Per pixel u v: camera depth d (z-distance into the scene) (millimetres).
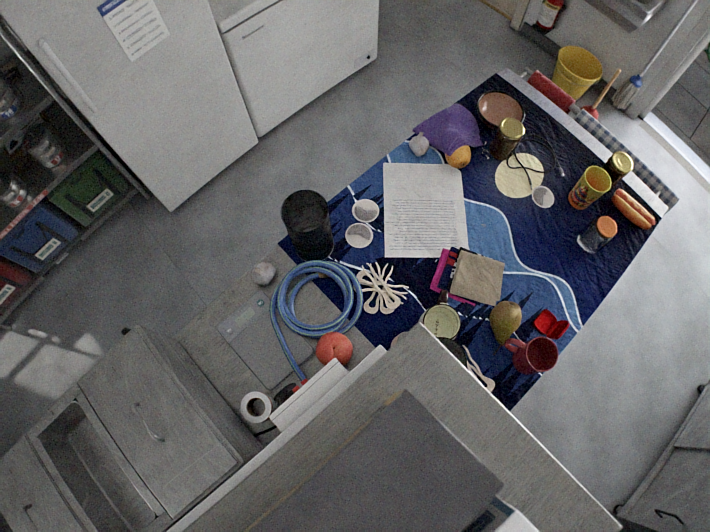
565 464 1743
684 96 2421
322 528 237
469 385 353
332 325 993
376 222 1104
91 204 1864
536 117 1215
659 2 1511
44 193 1555
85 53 1093
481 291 1037
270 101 2026
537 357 995
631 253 1083
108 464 807
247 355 985
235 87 1744
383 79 2374
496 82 1255
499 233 1097
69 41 1017
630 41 1952
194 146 1841
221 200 2134
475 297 1033
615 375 1864
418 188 1134
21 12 830
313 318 1030
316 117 2288
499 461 334
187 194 2064
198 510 594
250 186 2157
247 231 2081
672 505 1335
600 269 1068
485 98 1175
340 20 1894
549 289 1051
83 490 736
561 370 1876
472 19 2560
